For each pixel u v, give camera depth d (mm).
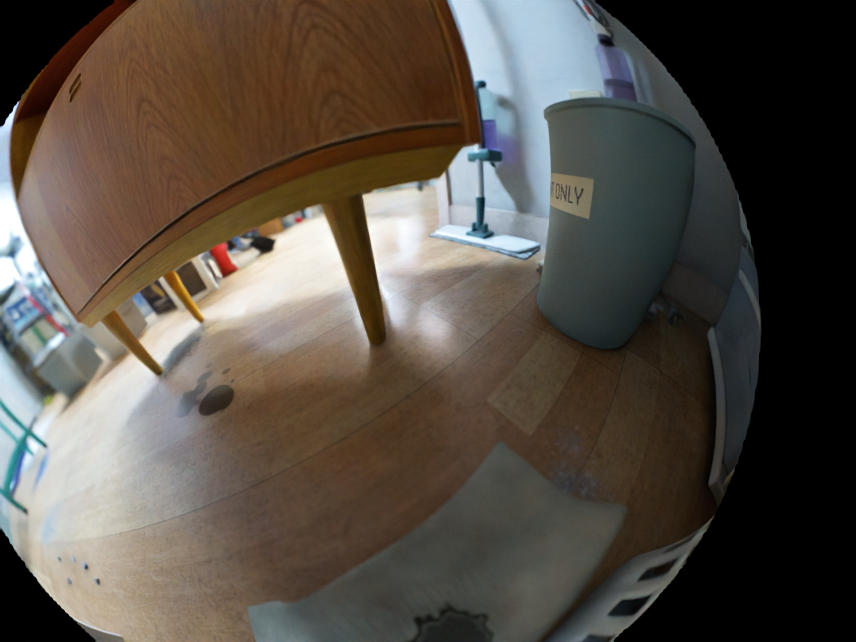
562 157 126
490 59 218
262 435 236
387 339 320
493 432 170
